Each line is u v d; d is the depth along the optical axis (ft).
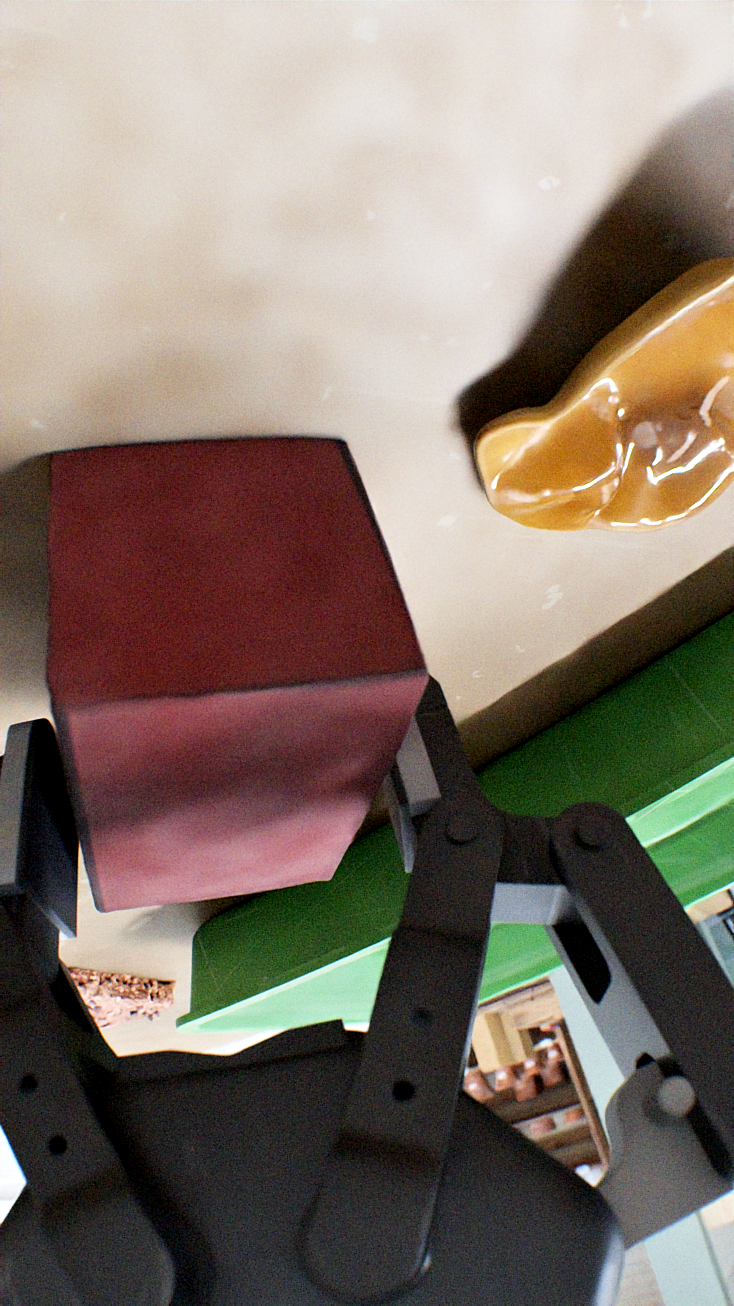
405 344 0.378
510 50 0.262
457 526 0.503
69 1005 0.361
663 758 0.669
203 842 0.399
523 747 0.789
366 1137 0.238
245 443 0.394
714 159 0.320
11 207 0.267
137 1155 0.253
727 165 0.323
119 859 0.393
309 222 0.311
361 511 0.378
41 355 0.327
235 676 0.300
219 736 0.317
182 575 0.329
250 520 0.359
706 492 0.486
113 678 0.287
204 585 0.327
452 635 0.606
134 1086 0.275
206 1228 0.232
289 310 0.346
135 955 1.082
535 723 0.777
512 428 0.401
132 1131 0.261
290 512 0.368
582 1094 9.675
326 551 0.356
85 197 0.274
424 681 0.325
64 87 0.234
